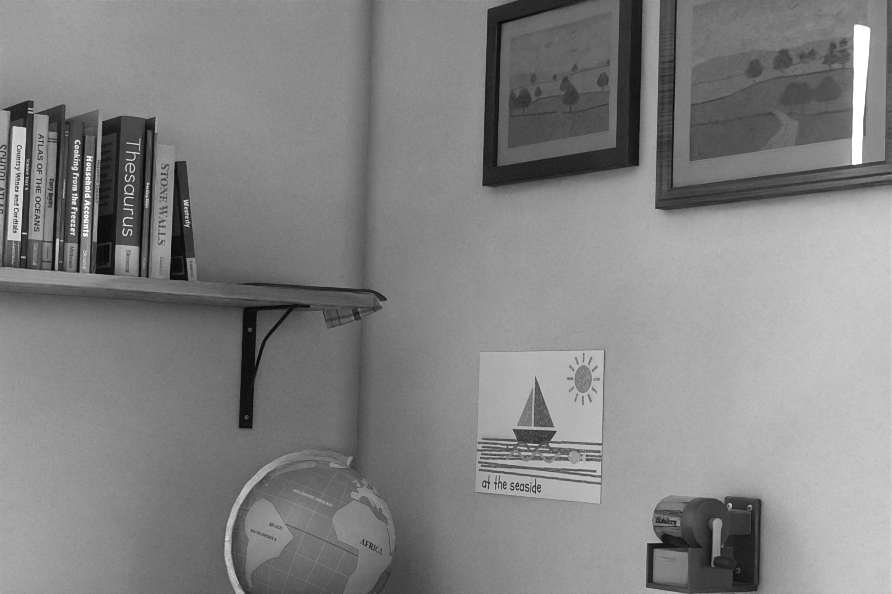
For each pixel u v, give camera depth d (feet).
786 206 7.118
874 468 6.648
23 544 8.656
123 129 8.391
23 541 8.657
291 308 9.011
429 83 9.357
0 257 8.017
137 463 9.009
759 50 7.246
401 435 9.368
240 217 9.386
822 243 6.941
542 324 8.410
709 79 7.487
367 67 9.863
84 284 8.115
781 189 7.055
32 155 8.114
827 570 6.811
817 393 6.913
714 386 7.400
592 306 8.106
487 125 8.774
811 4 7.017
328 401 9.649
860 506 6.693
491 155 8.730
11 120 8.277
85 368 8.869
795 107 7.056
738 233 7.339
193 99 9.255
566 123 8.290
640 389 7.791
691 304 7.550
